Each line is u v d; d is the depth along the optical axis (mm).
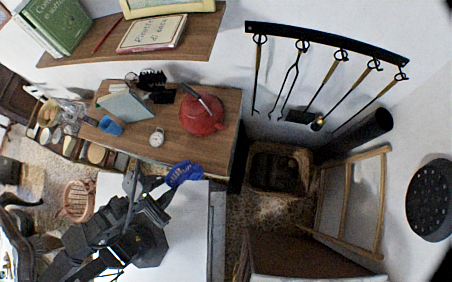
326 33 369
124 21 411
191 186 570
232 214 1296
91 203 1131
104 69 812
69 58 406
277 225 1211
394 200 429
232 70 646
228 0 370
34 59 788
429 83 315
